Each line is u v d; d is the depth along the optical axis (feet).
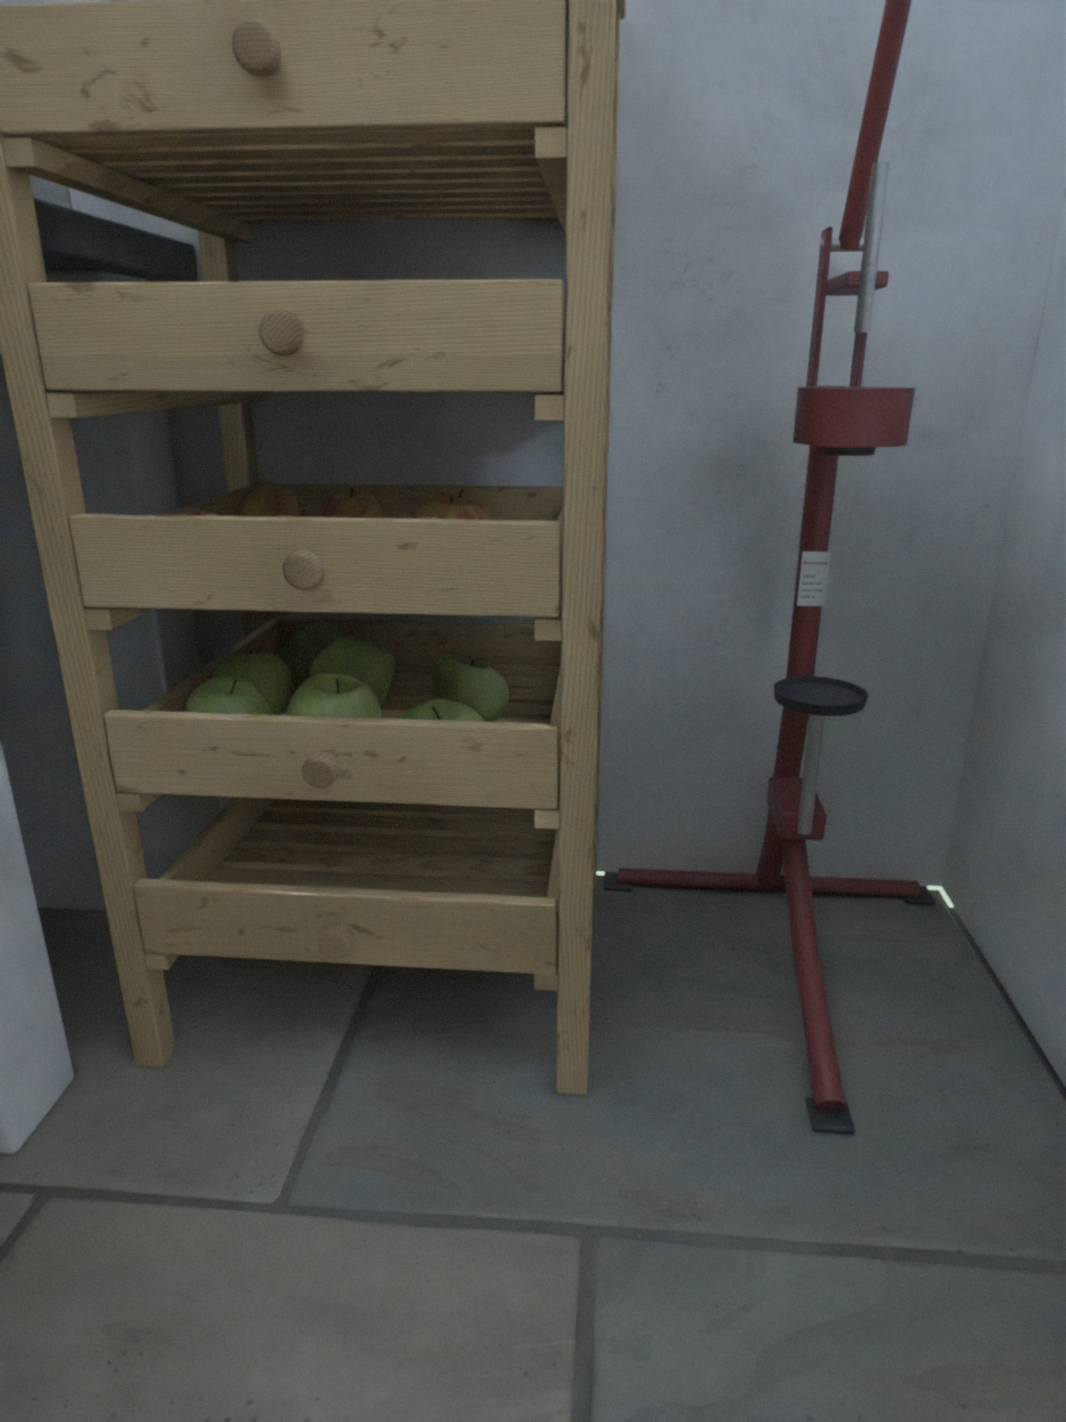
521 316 2.161
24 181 2.221
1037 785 3.250
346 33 1.993
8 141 2.133
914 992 3.453
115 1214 2.544
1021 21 3.031
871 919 3.912
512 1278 2.365
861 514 3.617
